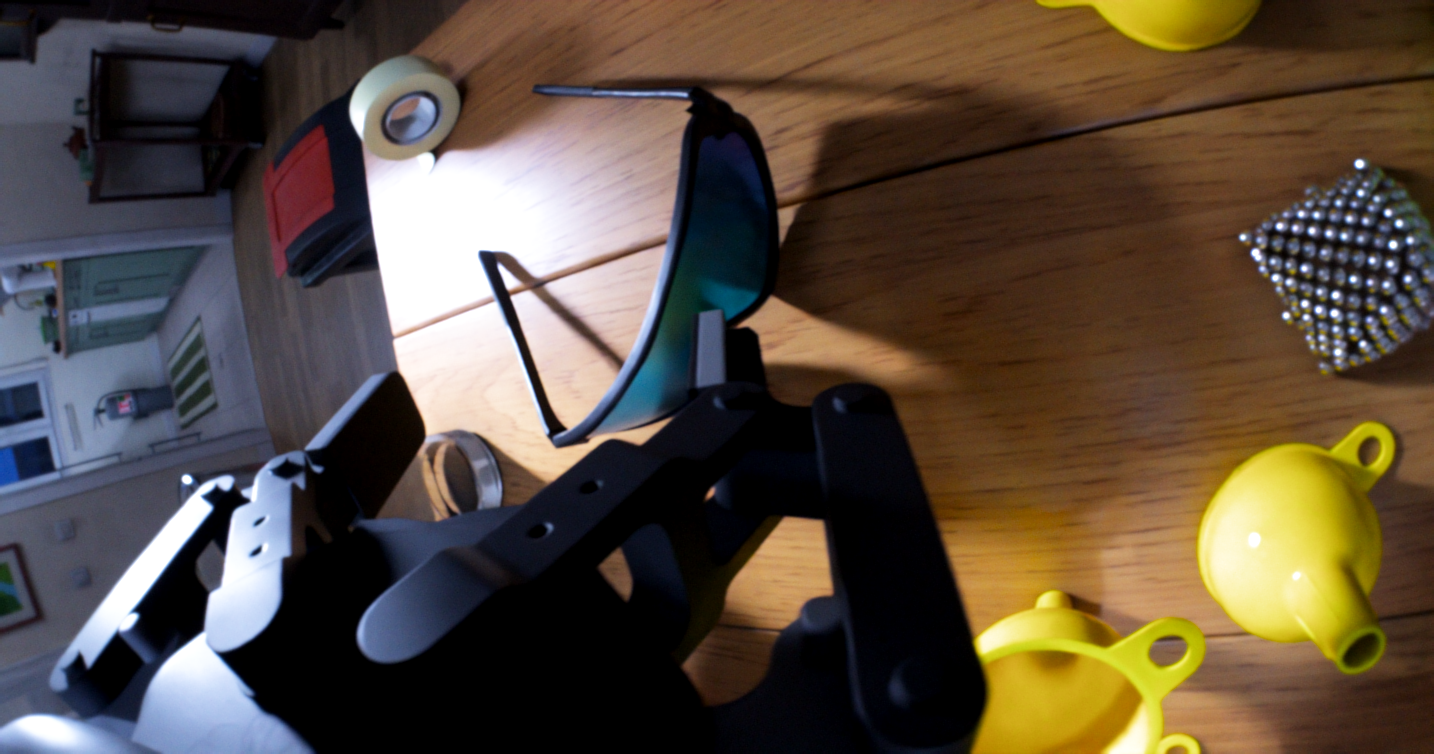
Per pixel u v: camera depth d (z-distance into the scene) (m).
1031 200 0.162
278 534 0.077
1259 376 0.132
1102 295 0.156
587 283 0.263
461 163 0.296
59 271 1.984
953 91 0.167
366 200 0.875
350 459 0.121
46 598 1.586
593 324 0.266
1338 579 0.093
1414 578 0.105
